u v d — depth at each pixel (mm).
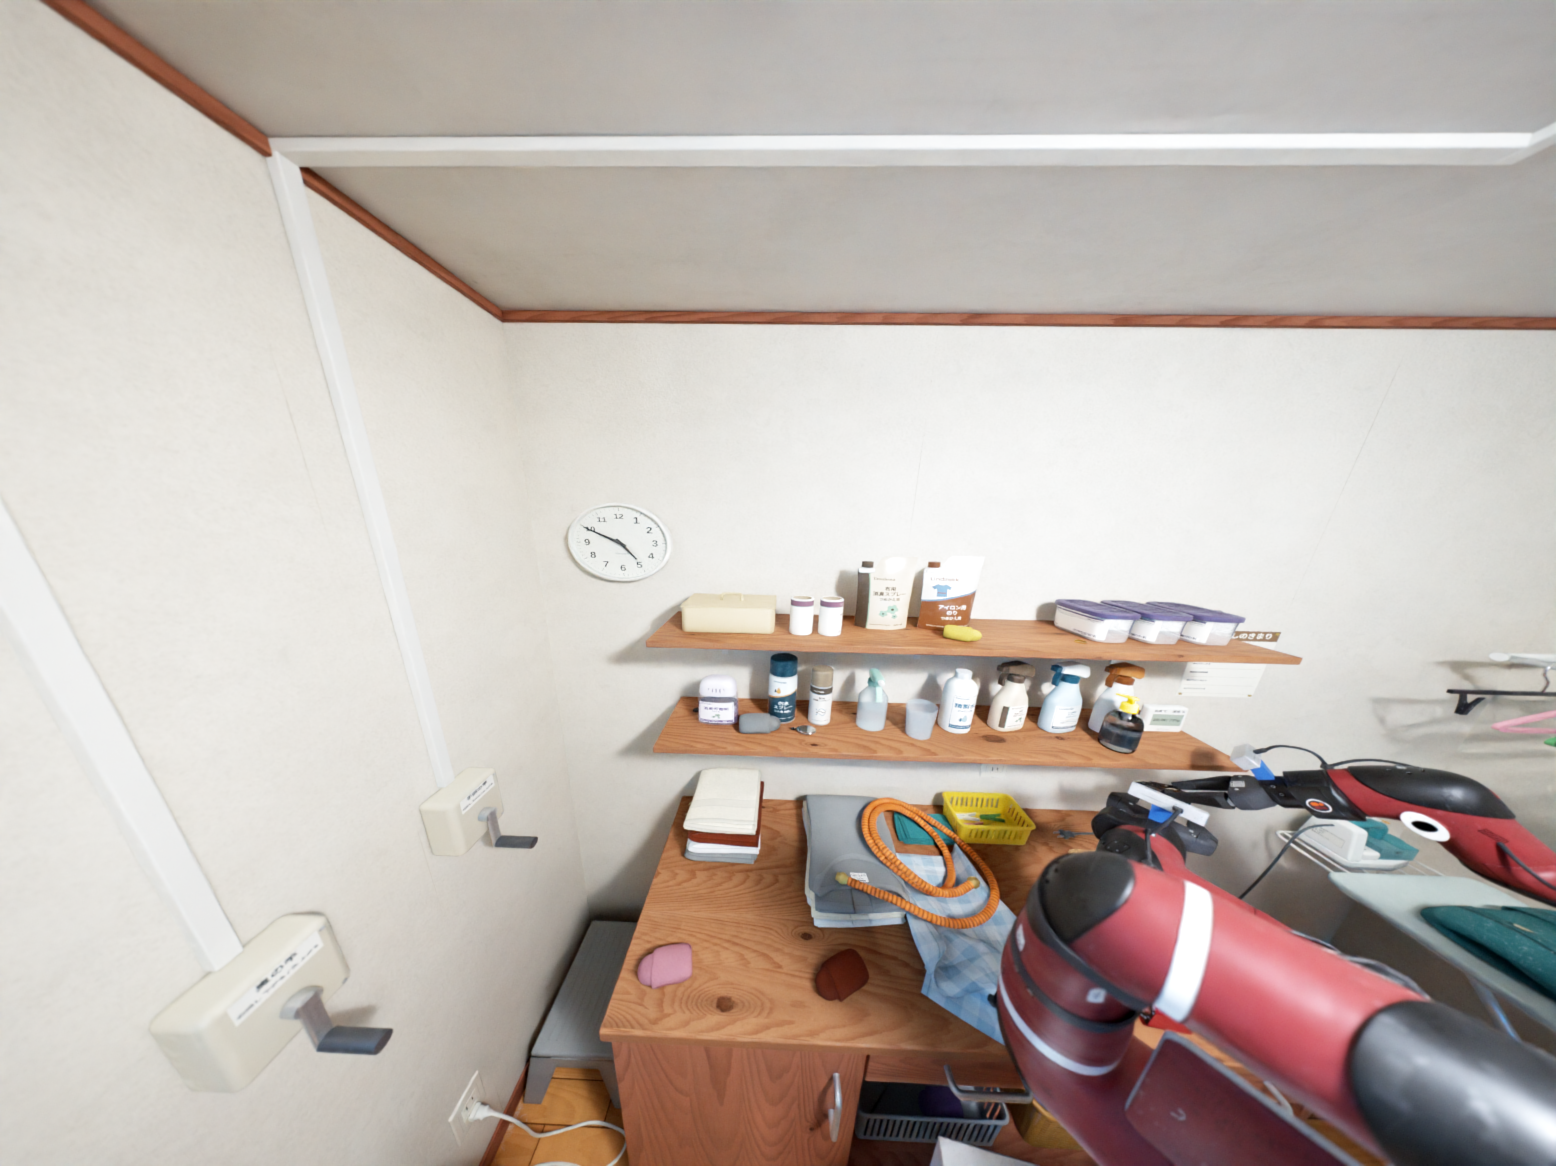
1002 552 892
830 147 407
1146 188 463
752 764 1086
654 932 754
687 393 813
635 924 1198
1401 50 324
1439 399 777
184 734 383
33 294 298
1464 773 996
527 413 834
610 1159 853
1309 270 605
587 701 1042
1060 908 301
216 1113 417
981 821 1045
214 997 382
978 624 884
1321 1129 914
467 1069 773
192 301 377
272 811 453
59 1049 322
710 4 303
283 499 452
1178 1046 308
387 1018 603
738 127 399
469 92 371
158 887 366
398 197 497
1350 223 510
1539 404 774
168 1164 384
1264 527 859
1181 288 657
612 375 807
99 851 337
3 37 282
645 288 687
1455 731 993
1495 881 516
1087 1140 372
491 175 462
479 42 331
